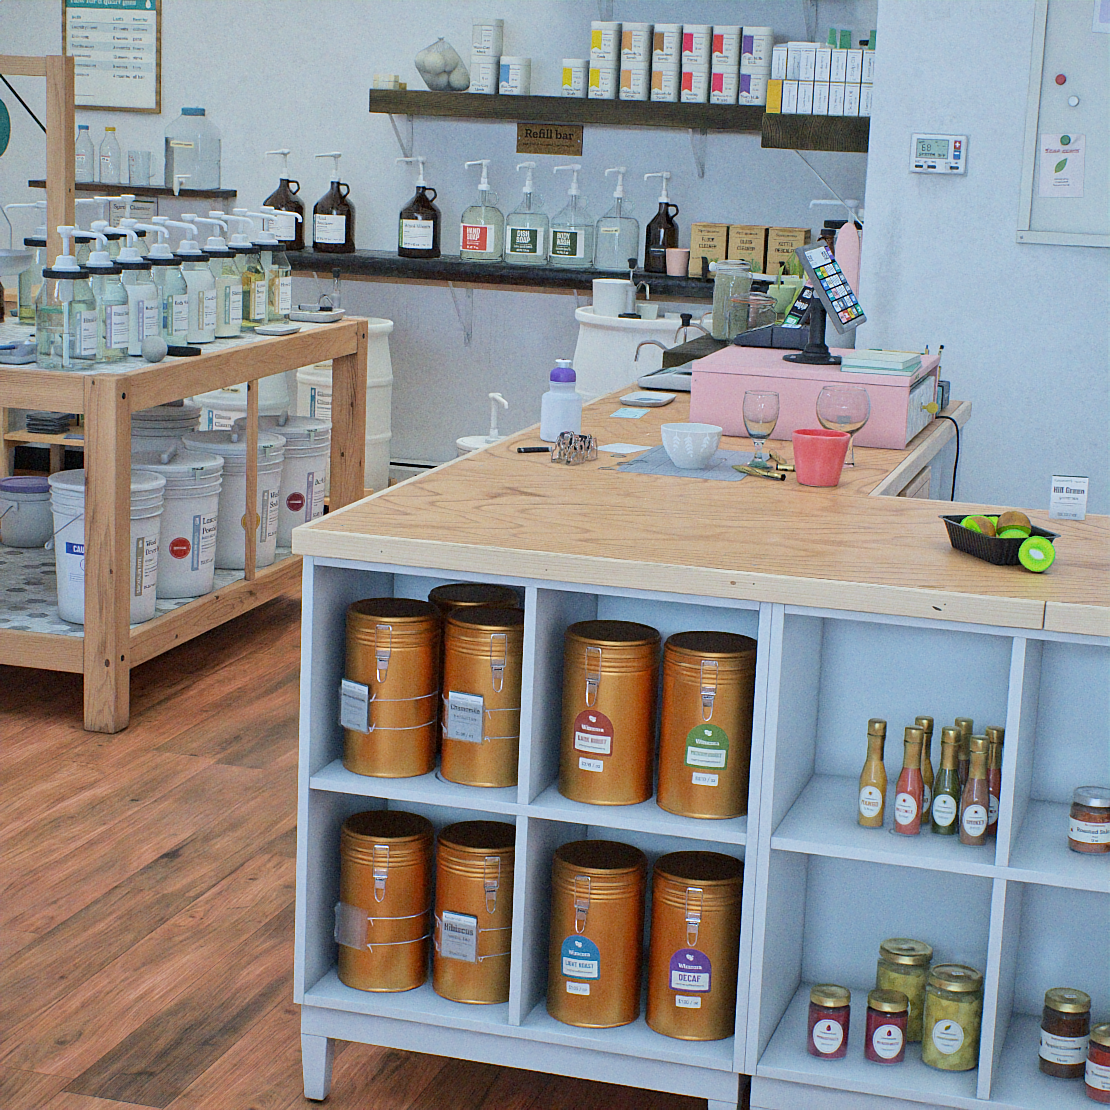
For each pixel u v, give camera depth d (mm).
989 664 3903
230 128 9482
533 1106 4018
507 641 3810
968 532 3781
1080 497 4150
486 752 3844
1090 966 3945
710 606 4022
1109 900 3916
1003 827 3558
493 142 9181
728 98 8607
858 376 4886
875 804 3715
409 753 3886
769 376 4940
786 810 3783
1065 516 4159
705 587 3605
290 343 7026
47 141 6679
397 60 9233
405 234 9041
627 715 3760
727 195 8956
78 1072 4080
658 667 3801
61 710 6337
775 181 8895
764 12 8795
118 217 9682
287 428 7318
